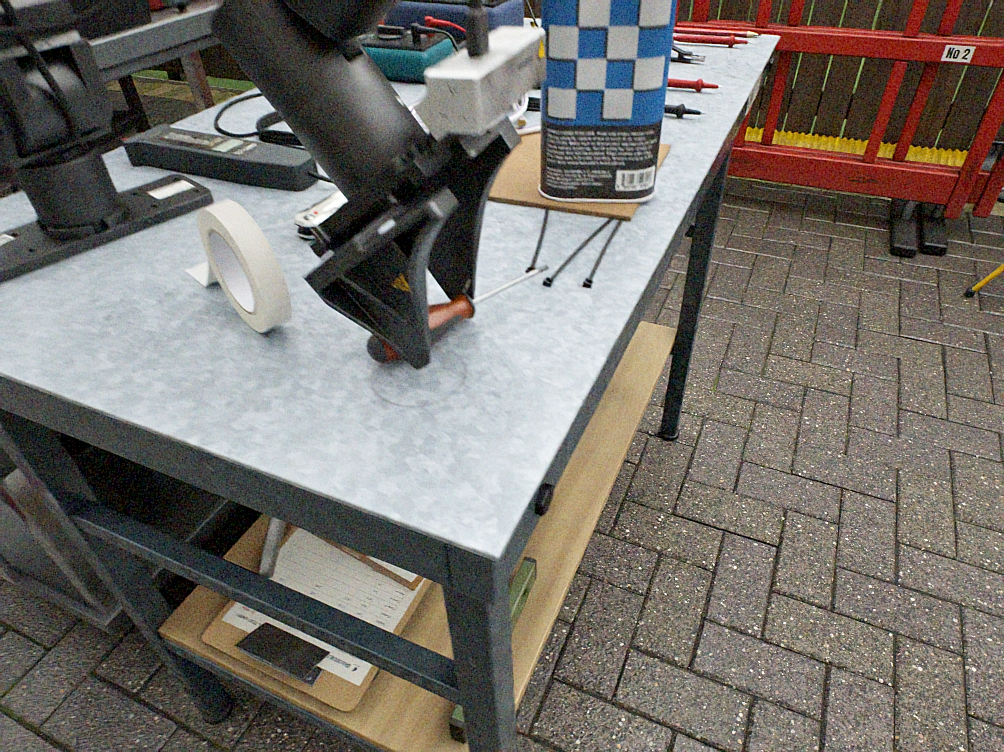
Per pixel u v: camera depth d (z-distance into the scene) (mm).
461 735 724
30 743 1017
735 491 1354
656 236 531
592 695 1049
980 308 1816
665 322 1806
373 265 359
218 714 1023
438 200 308
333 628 594
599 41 489
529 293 473
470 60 289
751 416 1521
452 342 431
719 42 947
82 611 968
